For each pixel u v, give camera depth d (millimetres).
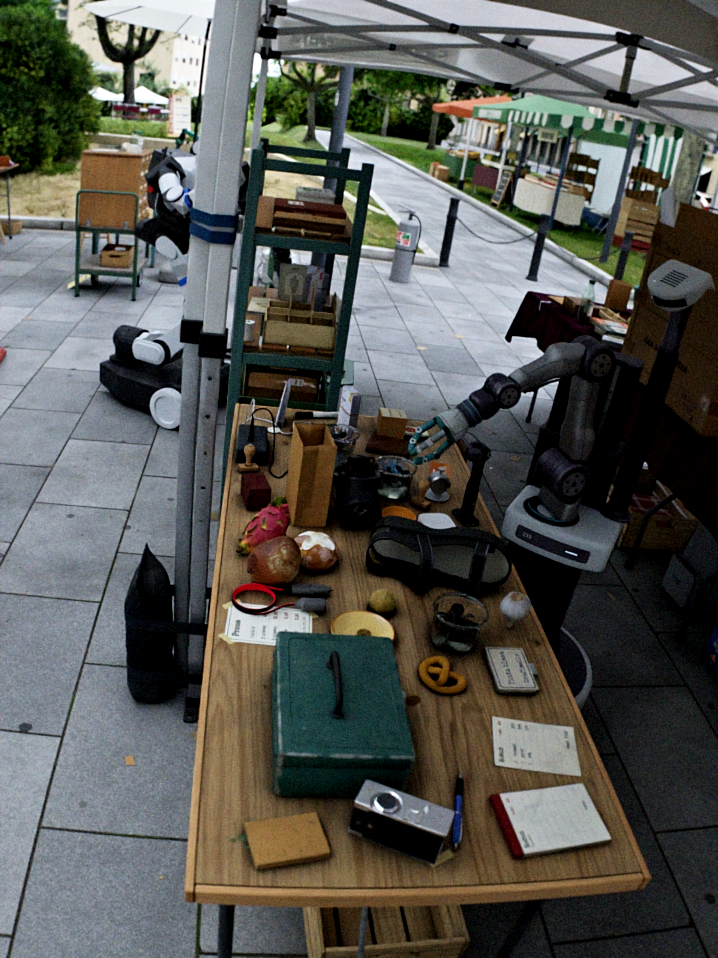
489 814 982
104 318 5013
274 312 2359
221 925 1069
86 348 4440
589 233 13803
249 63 1270
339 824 936
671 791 1989
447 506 1755
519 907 1611
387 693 1047
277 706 997
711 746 2171
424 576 1393
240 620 1279
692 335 2573
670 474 2619
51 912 1417
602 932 1563
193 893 816
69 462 3165
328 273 2862
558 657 2106
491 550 1410
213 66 1336
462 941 1333
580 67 4007
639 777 2029
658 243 2830
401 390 4537
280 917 1516
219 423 3738
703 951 1522
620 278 8663
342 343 2207
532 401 4323
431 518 1652
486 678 1238
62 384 3903
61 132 9612
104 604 2377
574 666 2078
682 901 1652
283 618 1302
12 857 1514
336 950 1285
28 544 2591
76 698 1995
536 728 1145
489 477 3648
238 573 1400
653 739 2177
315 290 2654
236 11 1219
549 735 1134
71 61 9160
